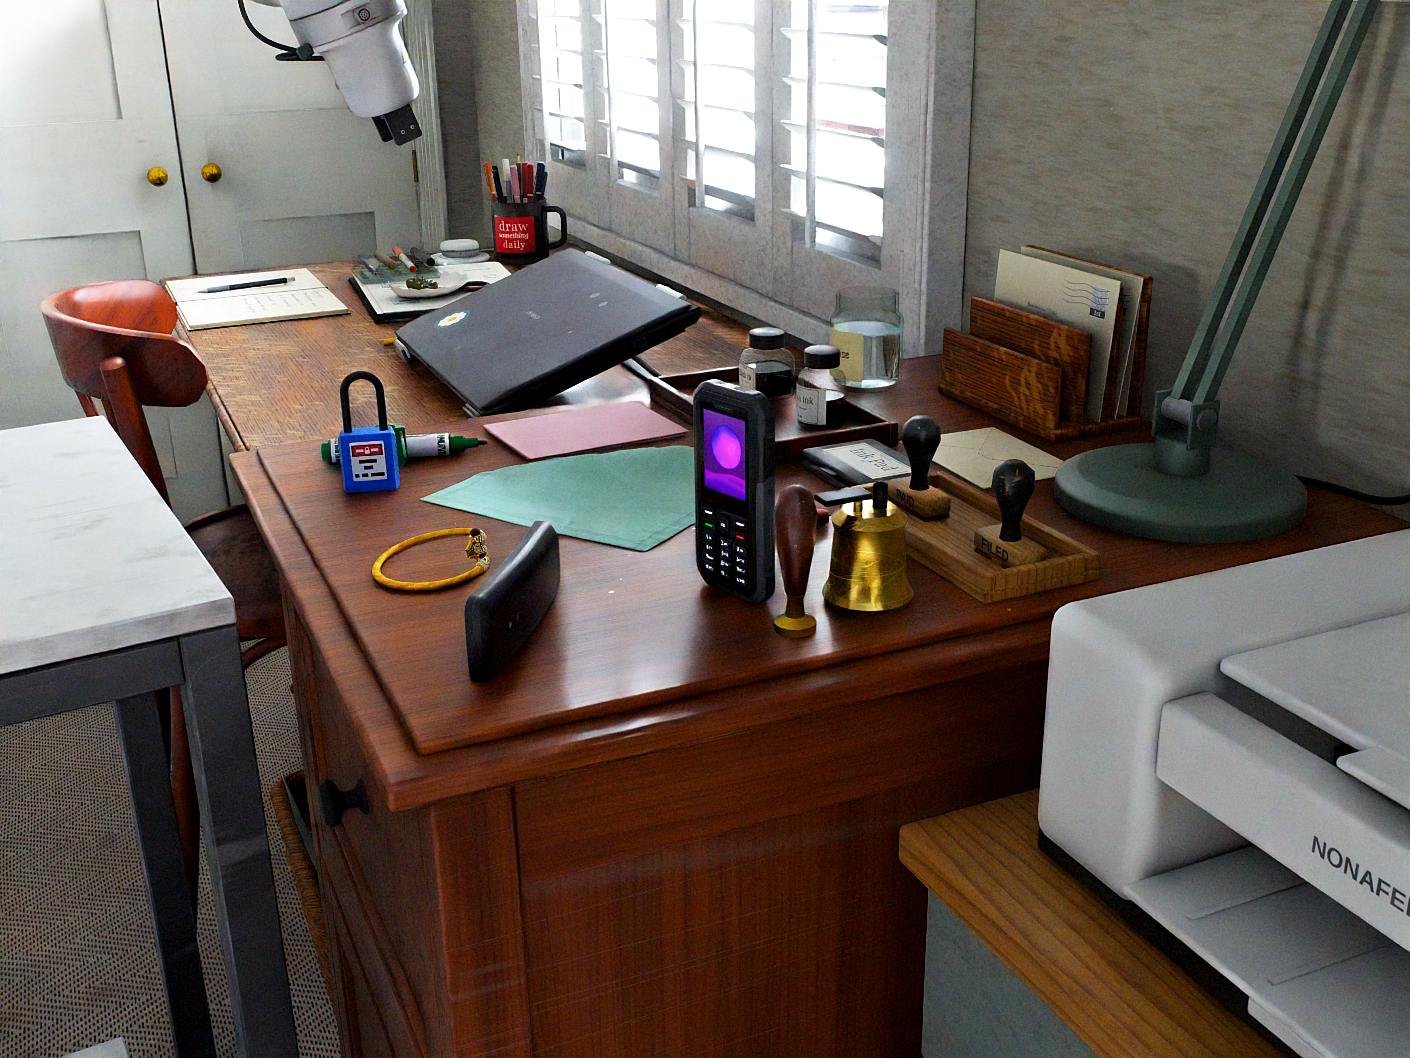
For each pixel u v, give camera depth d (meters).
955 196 1.493
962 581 0.906
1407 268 1.028
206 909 1.957
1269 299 1.149
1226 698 0.683
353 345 1.866
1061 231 1.371
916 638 0.850
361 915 1.103
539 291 1.731
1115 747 0.697
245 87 2.893
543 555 0.862
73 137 2.789
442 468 1.149
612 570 0.949
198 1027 1.321
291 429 1.530
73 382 1.689
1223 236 1.183
